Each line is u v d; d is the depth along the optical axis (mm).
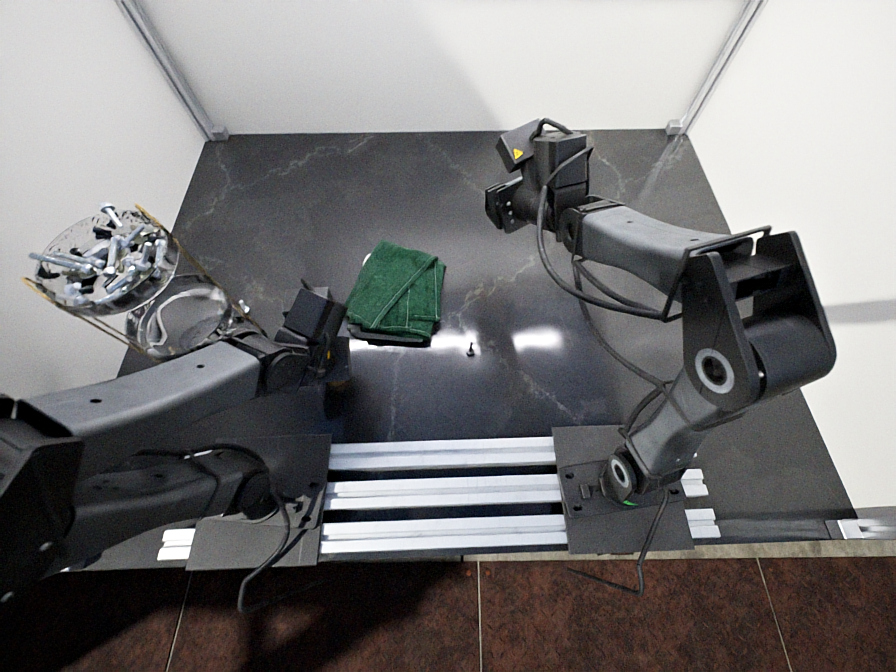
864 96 624
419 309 780
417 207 946
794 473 681
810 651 1135
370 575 1207
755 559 1238
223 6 802
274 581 1197
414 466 644
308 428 706
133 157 800
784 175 774
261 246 888
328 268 863
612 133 1074
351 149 1034
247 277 850
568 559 1235
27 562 264
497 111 1025
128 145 789
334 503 614
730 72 912
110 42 752
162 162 882
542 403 732
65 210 654
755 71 839
